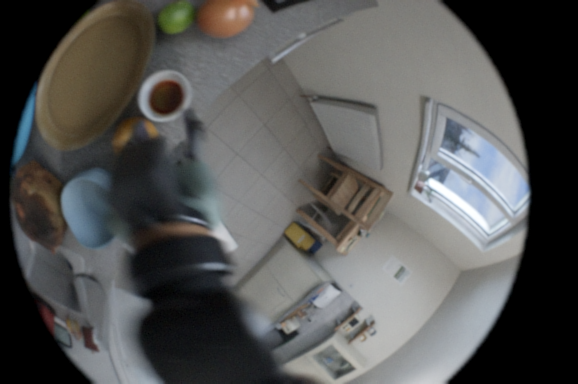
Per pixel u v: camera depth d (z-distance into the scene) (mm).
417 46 243
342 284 1902
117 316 807
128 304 1068
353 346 1289
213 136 1089
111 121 128
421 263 1353
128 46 89
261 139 1314
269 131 1313
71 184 108
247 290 2056
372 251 1877
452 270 962
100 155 150
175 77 138
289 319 1713
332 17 199
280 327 1549
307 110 1393
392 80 535
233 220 1602
